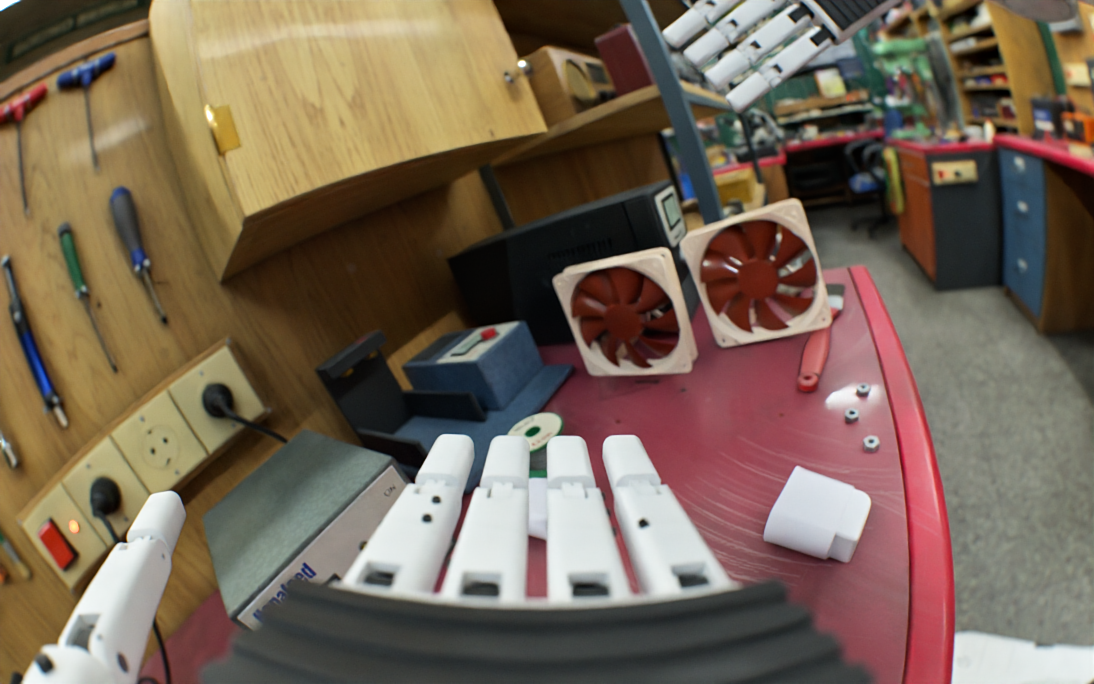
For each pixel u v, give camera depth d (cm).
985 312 116.7
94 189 19.4
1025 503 49.6
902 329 142.2
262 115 20.8
